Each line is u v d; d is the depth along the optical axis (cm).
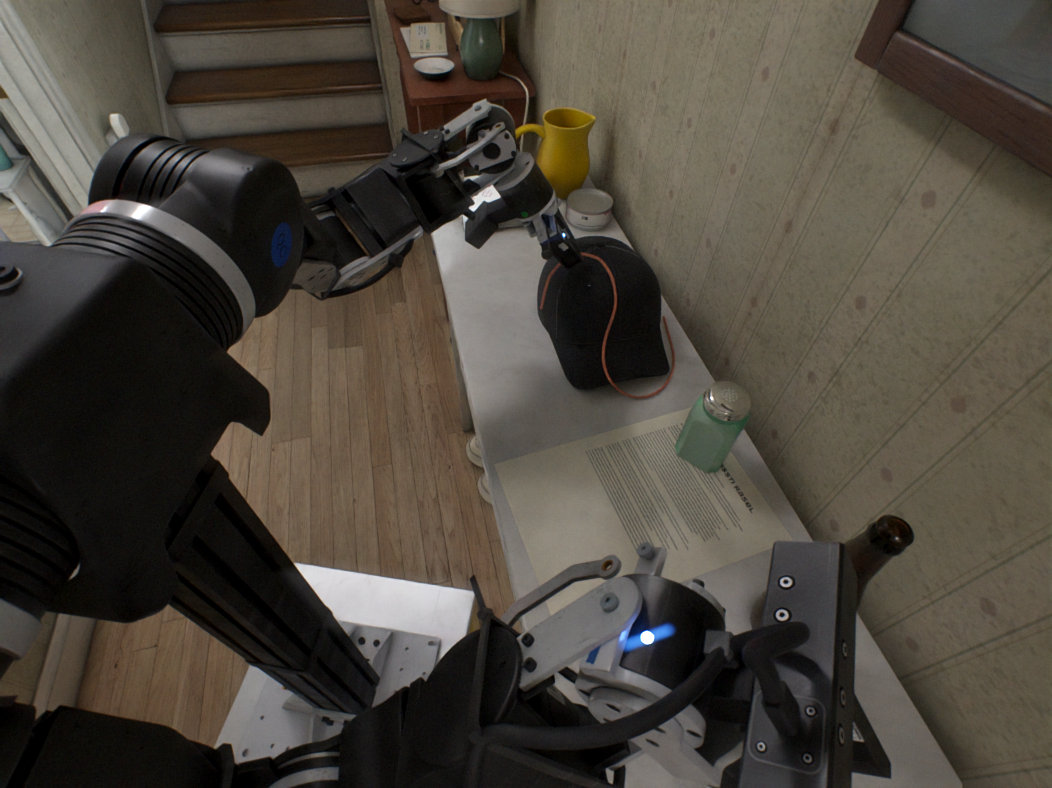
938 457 47.4
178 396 27.4
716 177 72.6
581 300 74.0
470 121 57.0
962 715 49.5
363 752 26.9
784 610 23.0
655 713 20.1
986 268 40.8
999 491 42.7
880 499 54.5
